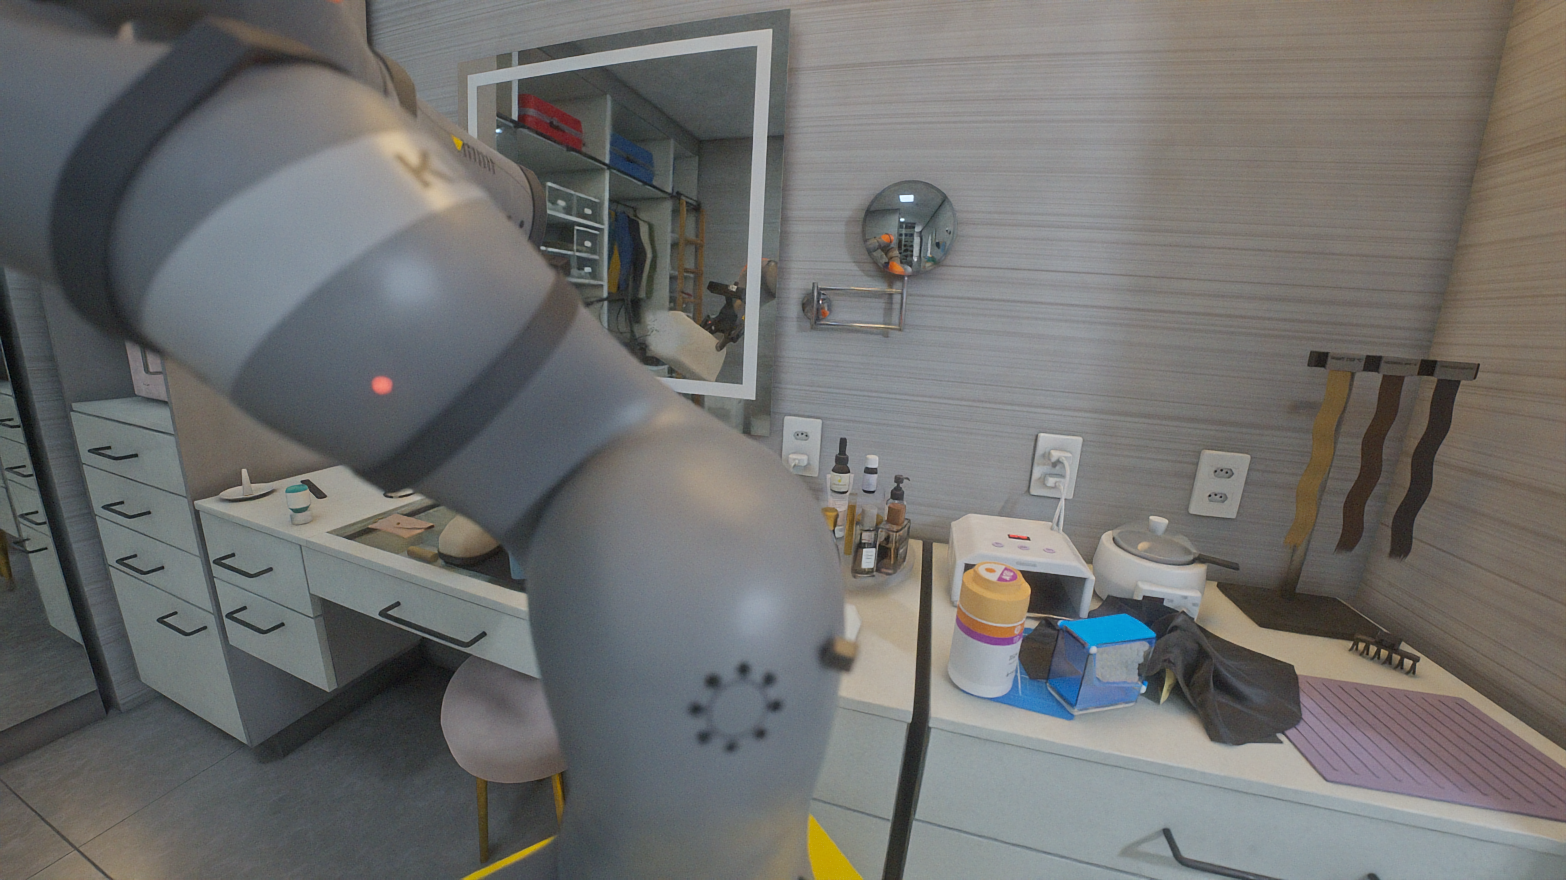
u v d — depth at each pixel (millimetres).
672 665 180
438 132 377
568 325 221
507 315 196
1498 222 627
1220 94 742
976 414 945
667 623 183
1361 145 698
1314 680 595
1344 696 565
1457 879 418
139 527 1070
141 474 1020
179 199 132
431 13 1141
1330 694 569
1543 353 564
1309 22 690
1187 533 868
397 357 166
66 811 970
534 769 844
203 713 1146
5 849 883
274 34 160
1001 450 942
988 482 959
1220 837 479
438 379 181
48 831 927
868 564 803
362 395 166
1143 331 837
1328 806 440
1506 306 611
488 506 248
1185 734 516
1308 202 732
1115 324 848
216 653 1057
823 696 210
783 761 199
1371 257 719
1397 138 683
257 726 1103
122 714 1230
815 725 209
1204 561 723
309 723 1226
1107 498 900
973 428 951
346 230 152
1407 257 704
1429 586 677
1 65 121
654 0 980
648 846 198
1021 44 812
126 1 170
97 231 127
